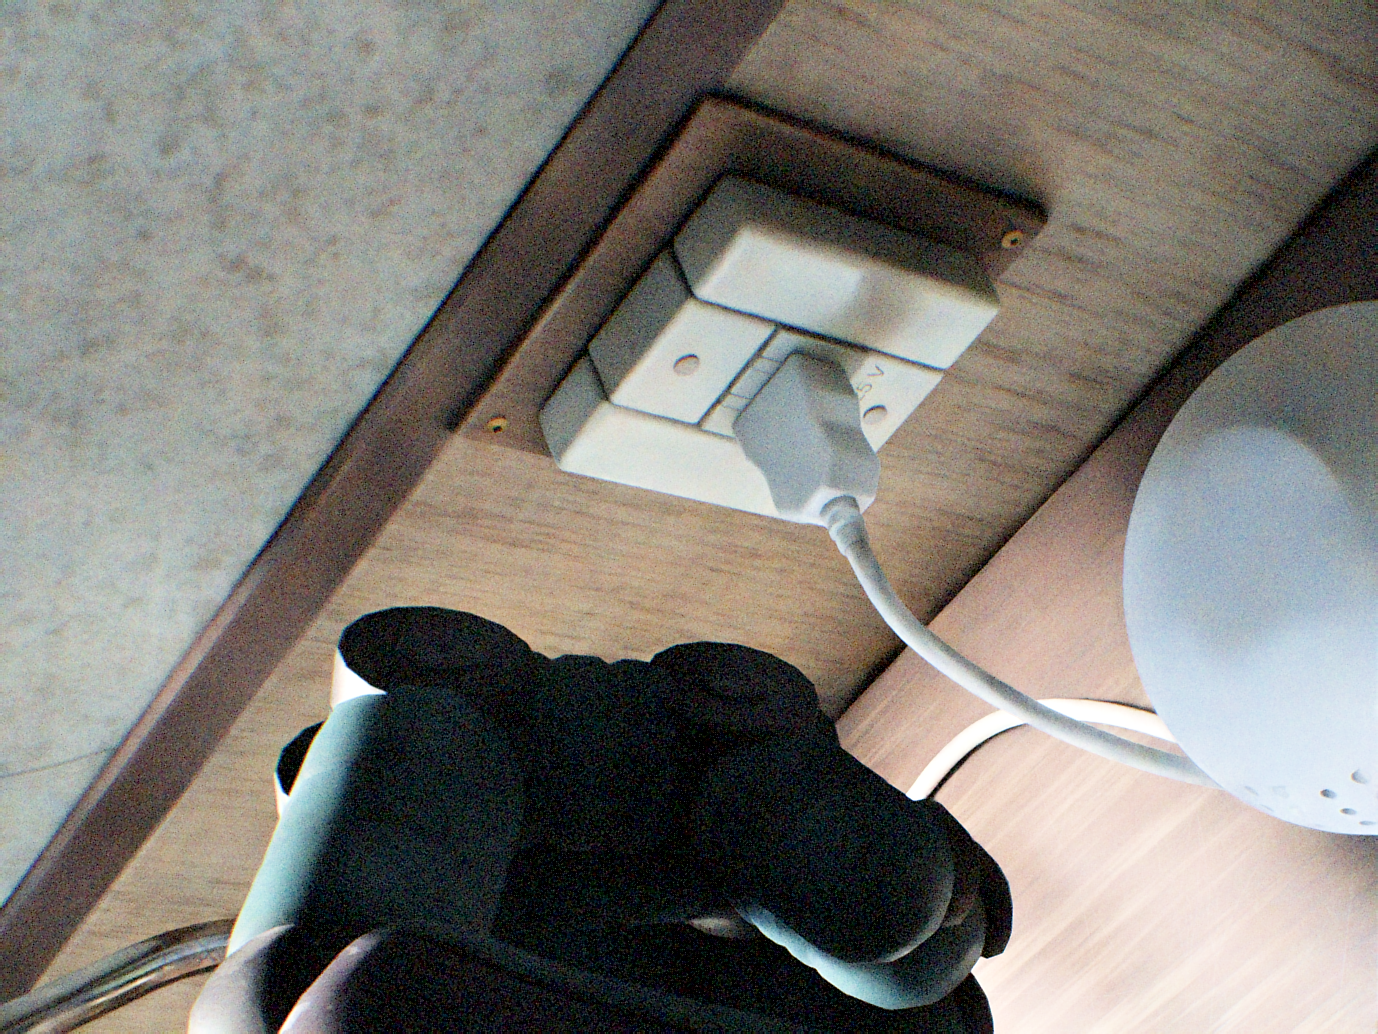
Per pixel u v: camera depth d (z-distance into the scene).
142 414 0.630
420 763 0.177
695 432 0.664
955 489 0.766
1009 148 0.659
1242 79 0.669
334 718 0.183
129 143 0.564
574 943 0.219
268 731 0.743
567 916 0.208
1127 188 0.687
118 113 0.557
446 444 0.671
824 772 0.188
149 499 0.654
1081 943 0.756
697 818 0.192
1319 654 0.588
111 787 0.736
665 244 0.635
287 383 0.639
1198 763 0.638
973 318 0.666
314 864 0.166
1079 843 0.759
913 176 0.647
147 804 0.748
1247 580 0.599
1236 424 0.605
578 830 0.192
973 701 0.792
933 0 0.610
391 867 0.166
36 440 0.625
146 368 0.619
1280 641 0.592
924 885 0.185
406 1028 0.151
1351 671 0.587
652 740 0.190
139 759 0.730
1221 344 0.736
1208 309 0.740
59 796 0.737
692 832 0.193
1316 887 0.700
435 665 0.187
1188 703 0.619
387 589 0.711
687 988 0.221
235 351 0.624
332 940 0.160
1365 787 0.604
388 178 0.598
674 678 0.194
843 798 0.187
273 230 0.598
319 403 0.648
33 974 0.796
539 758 0.188
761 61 0.606
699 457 0.672
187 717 0.723
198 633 0.702
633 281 0.641
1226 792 0.723
